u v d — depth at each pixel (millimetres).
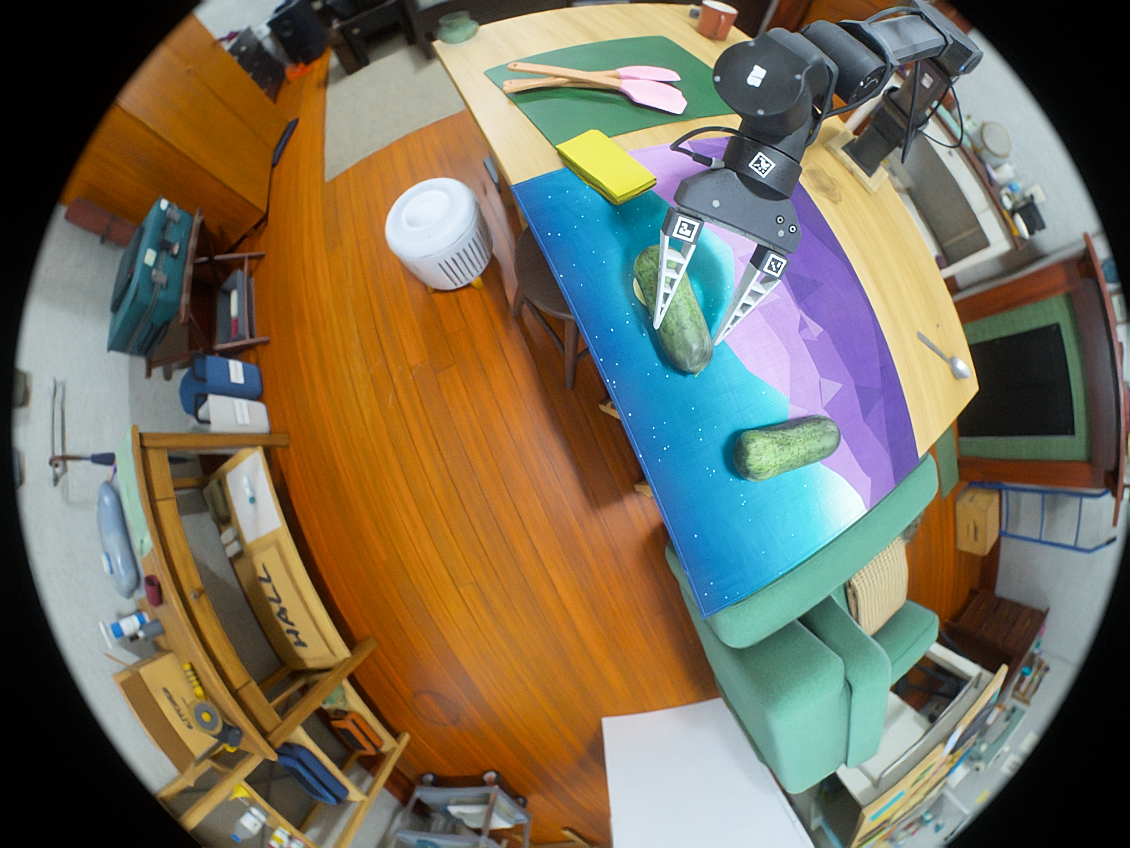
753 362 358
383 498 1091
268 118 926
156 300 481
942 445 1085
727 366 358
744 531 351
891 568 604
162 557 364
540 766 1043
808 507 351
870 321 360
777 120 126
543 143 371
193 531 771
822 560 493
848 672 325
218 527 918
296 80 1211
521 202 366
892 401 356
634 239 363
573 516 1088
